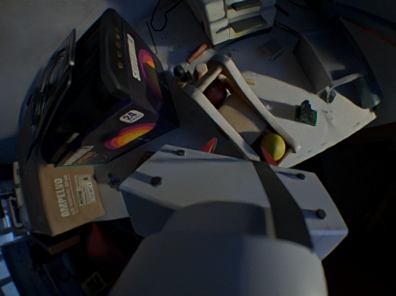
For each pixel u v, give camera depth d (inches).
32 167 10.48
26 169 11.97
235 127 9.44
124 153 15.98
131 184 2.44
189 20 14.90
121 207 16.44
